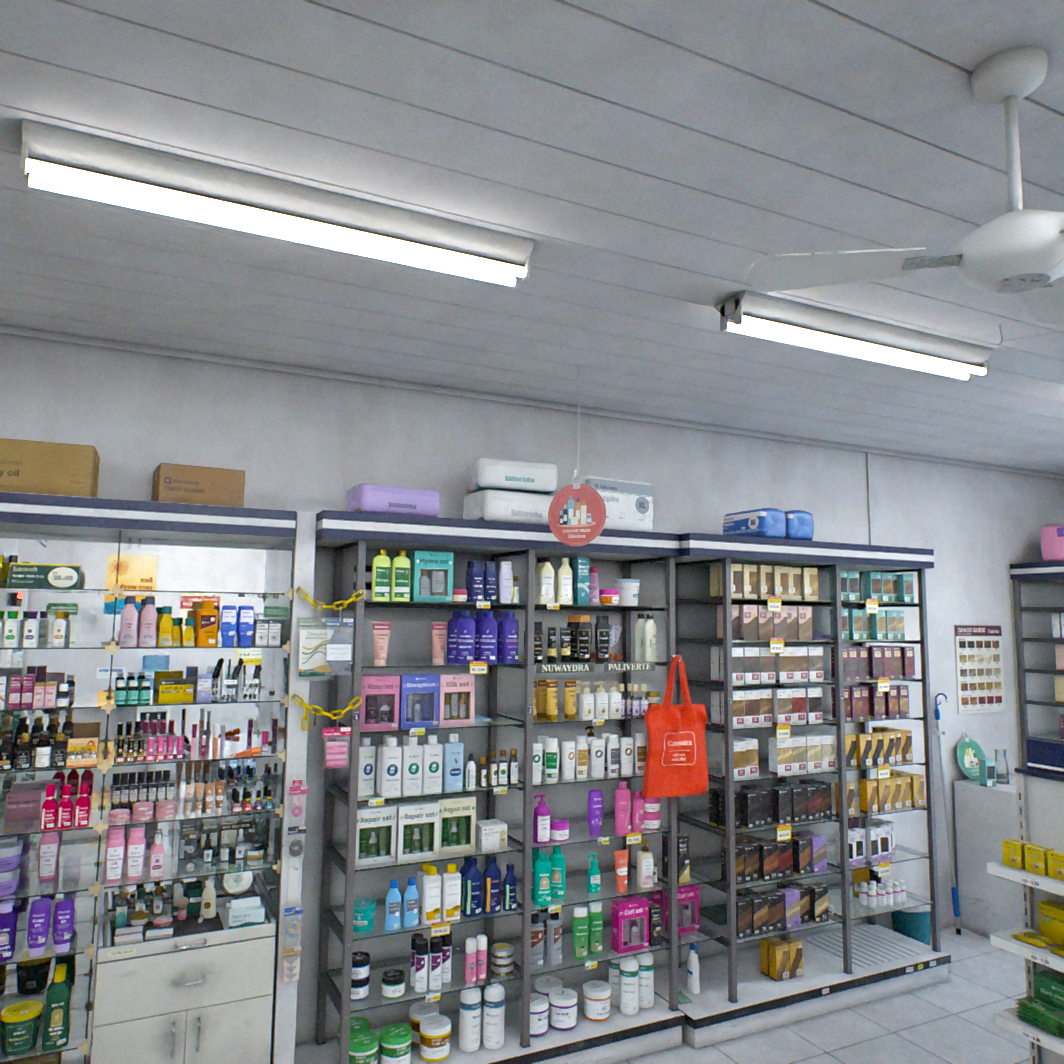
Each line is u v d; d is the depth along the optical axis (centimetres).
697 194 207.9
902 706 442.4
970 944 476.3
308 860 340.1
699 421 447.0
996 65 155.2
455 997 362.1
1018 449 509.9
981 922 492.6
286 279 263.6
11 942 268.8
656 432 440.6
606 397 400.5
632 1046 349.2
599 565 415.6
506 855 378.9
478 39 152.9
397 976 316.5
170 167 193.1
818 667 417.6
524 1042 331.5
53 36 153.4
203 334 316.6
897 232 227.0
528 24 148.9
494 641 347.1
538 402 407.6
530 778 343.5
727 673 388.1
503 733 383.9
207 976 289.2
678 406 415.9
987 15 145.4
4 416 307.9
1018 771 302.1
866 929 462.2
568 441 415.8
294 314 294.4
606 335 312.5
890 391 384.3
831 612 430.9
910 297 272.4
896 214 216.9
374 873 351.5
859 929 462.0
